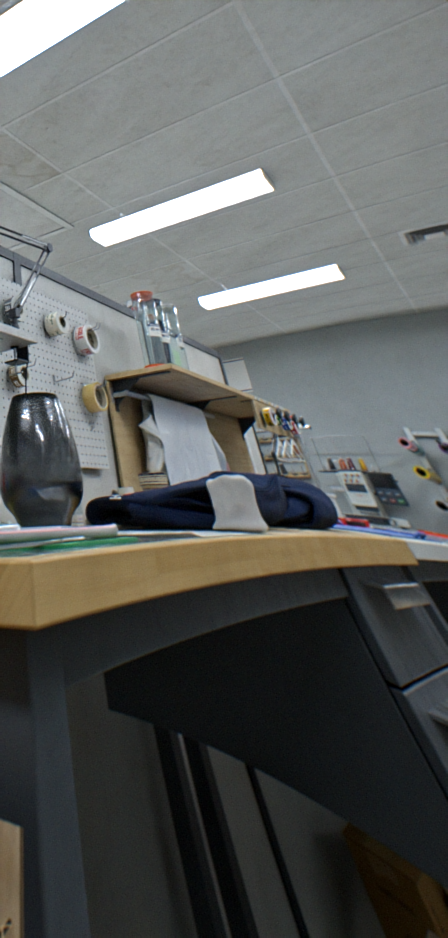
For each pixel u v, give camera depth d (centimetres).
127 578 51.3
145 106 277.4
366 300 560.2
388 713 106.1
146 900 149.0
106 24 229.6
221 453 248.6
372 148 321.4
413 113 294.9
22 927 38.0
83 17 217.2
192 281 496.8
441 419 563.2
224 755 190.2
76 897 41.7
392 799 105.4
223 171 335.3
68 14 215.5
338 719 108.6
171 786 157.3
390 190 365.6
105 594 48.0
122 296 524.7
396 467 568.7
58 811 41.9
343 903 212.5
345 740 108.1
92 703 151.6
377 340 609.1
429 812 103.7
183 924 156.2
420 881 202.6
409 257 465.7
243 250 440.8
